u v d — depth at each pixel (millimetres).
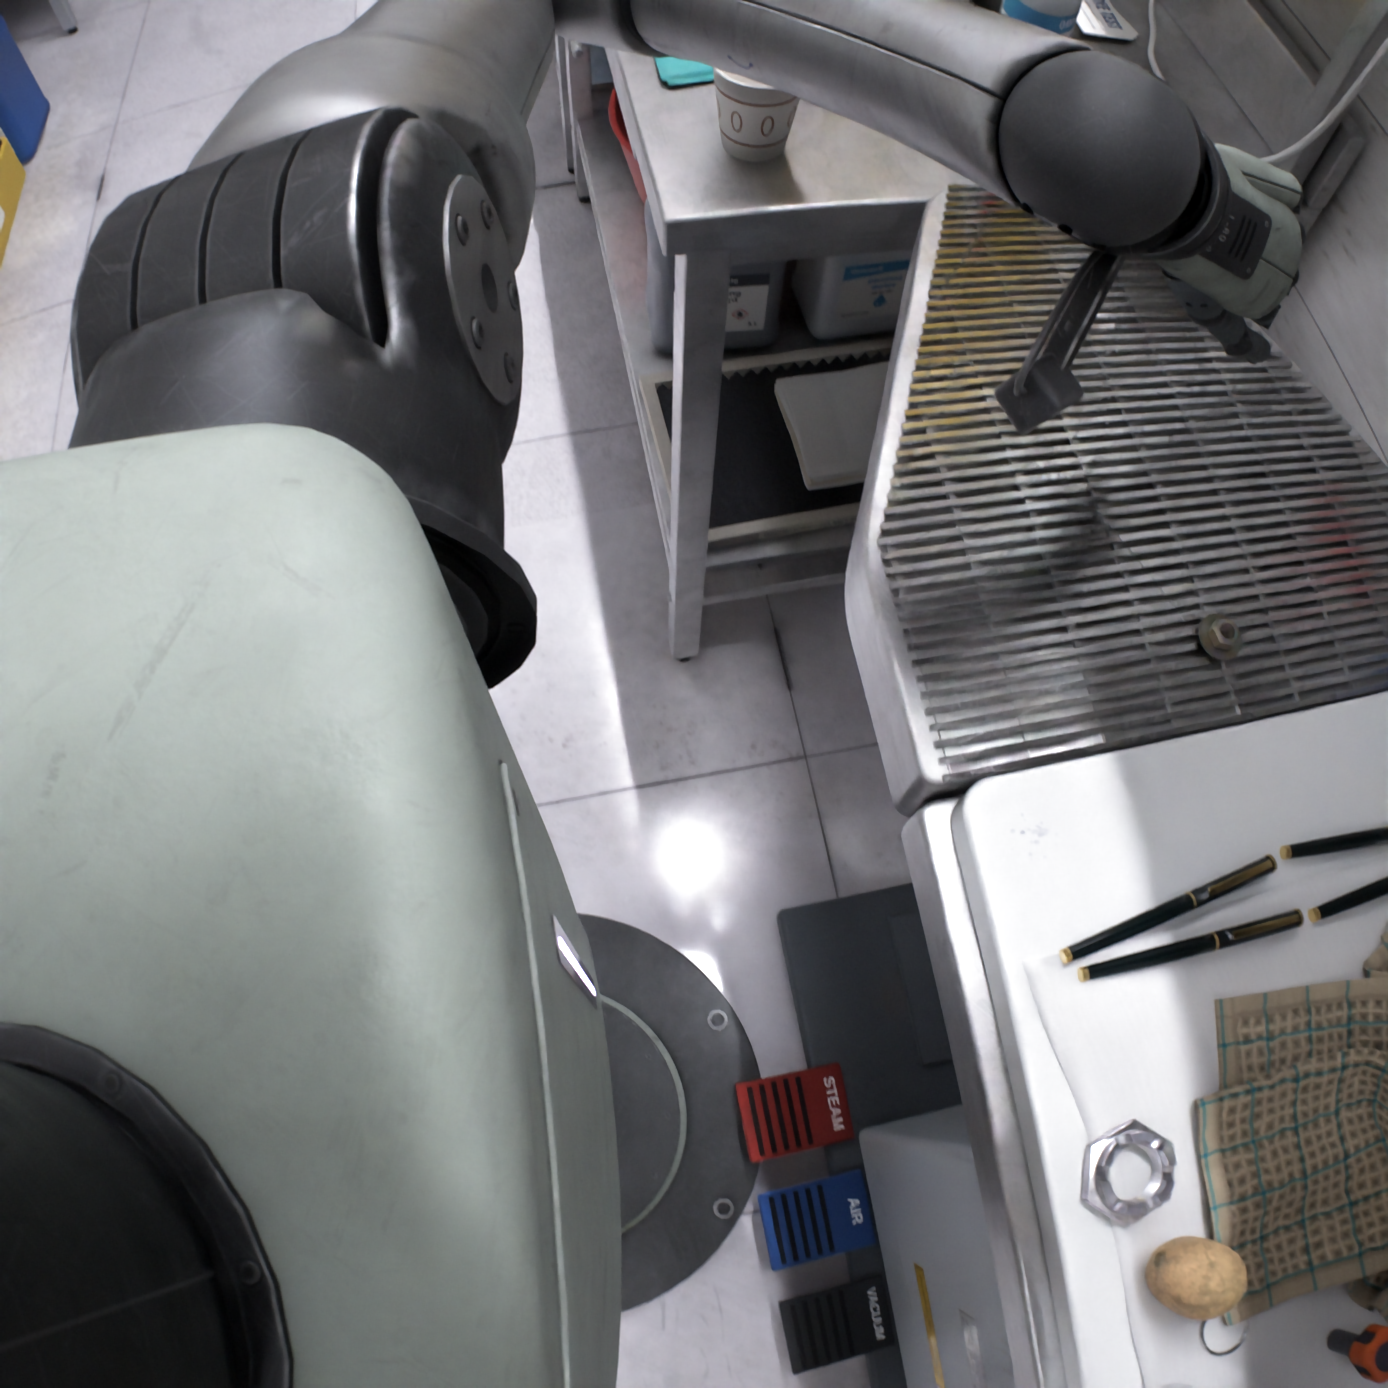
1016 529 585
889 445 601
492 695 1555
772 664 1575
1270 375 624
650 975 1384
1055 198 315
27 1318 69
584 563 1625
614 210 1587
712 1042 1357
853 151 743
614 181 1610
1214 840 522
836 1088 1299
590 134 1651
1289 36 727
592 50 1765
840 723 1548
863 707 1556
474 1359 113
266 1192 116
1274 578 576
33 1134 92
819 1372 1256
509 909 152
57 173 1960
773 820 1500
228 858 129
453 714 147
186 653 138
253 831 130
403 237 214
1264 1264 444
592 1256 207
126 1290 87
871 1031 1340
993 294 639
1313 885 511
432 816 136
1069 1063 484
